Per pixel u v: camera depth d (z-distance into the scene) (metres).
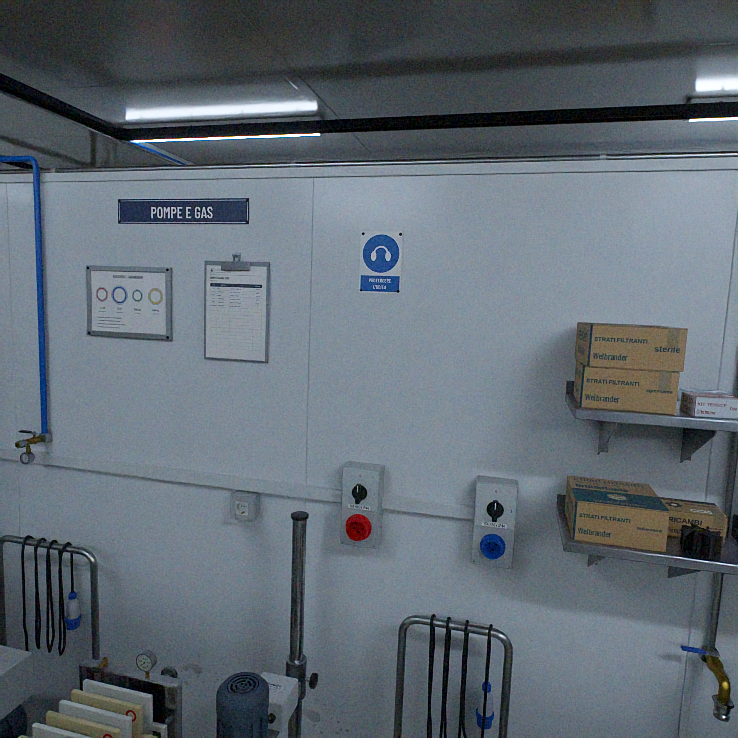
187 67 2.870
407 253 1.633
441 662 1.742
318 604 1.828
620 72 2.729
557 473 1.592
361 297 1.681
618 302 1.504
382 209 1.637
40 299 1.942
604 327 1.301
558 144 3.959
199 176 1.767
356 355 1.705
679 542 1.375
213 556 1.908
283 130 3.300
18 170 1.976
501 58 2.626
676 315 1.473
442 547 1.701
